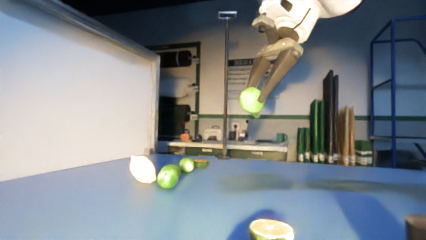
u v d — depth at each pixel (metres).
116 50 1.135
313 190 0.665
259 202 0.549
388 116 2.473
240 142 2.489
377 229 0.417
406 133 2.420
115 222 0.420
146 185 0.677
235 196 0.592
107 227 0.400
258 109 0.540
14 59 0.715
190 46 3.137
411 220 0.239
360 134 2.540
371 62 2.393
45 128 0.808
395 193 0.654
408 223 0.224
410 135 2.410
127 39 1.147
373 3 2.561
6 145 0.697
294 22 0.558
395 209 0.523
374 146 2.497
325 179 0.810
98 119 1.032
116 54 1.135
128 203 0.522
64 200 0.532
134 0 3.465
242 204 0.533
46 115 0.811
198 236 0.375
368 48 2.555
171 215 0.459
